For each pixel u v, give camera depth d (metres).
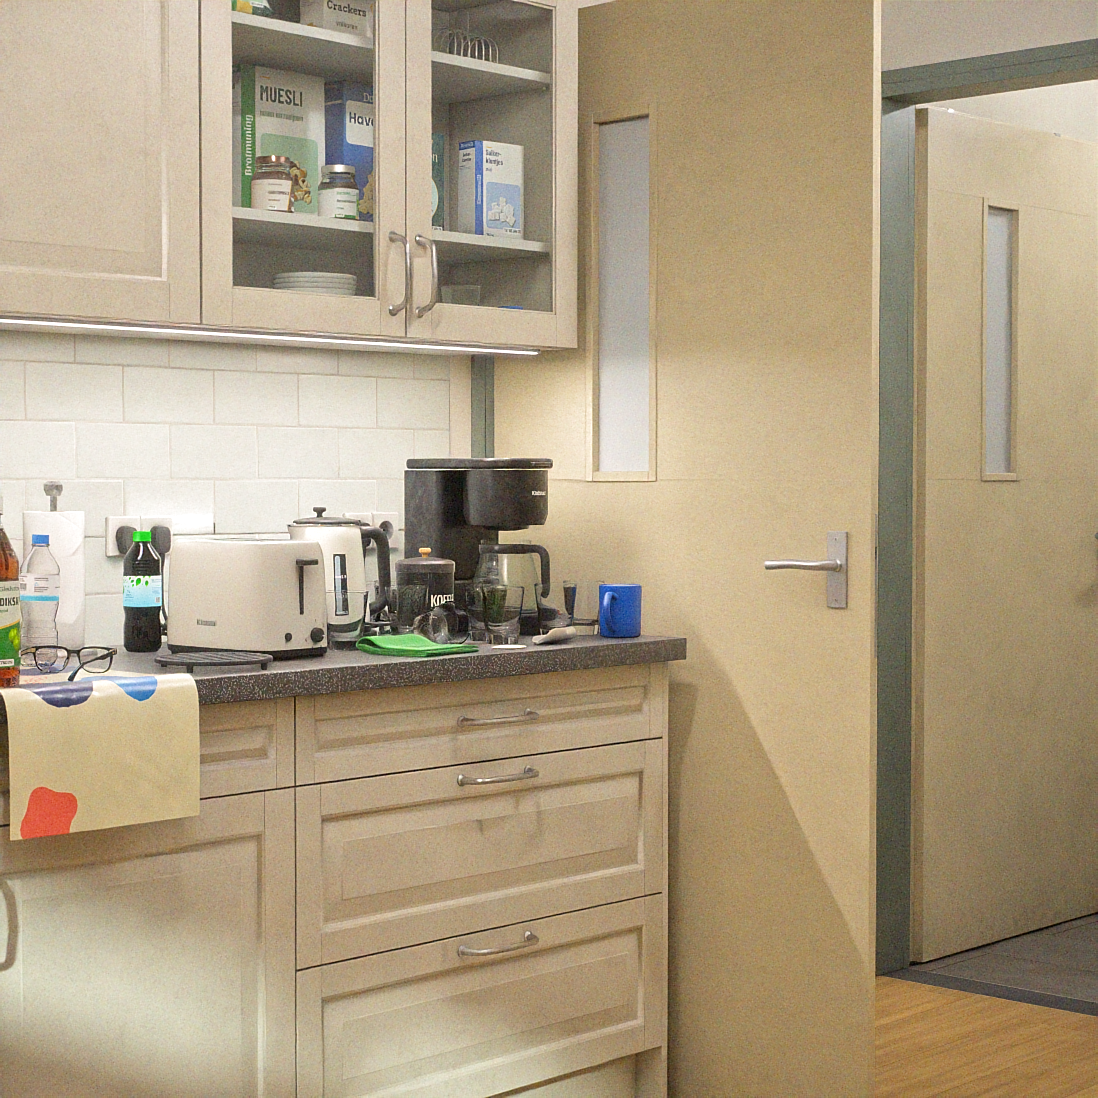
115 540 3.790
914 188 5.278
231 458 3.983
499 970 3.706
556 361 4.305
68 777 2.982
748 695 3.974
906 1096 4.221
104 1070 3.111
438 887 3.592
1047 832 5.780
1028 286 5.643
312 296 3.657
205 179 3.487
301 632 3.505
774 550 3.922
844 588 3.803
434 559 3.945
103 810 3.026
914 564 5.338
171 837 3.186
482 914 3.664
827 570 3.793
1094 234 5.884
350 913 3.455
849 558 3.802
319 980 3.402
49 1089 3.044
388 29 3.768
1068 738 5.848
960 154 5.393
